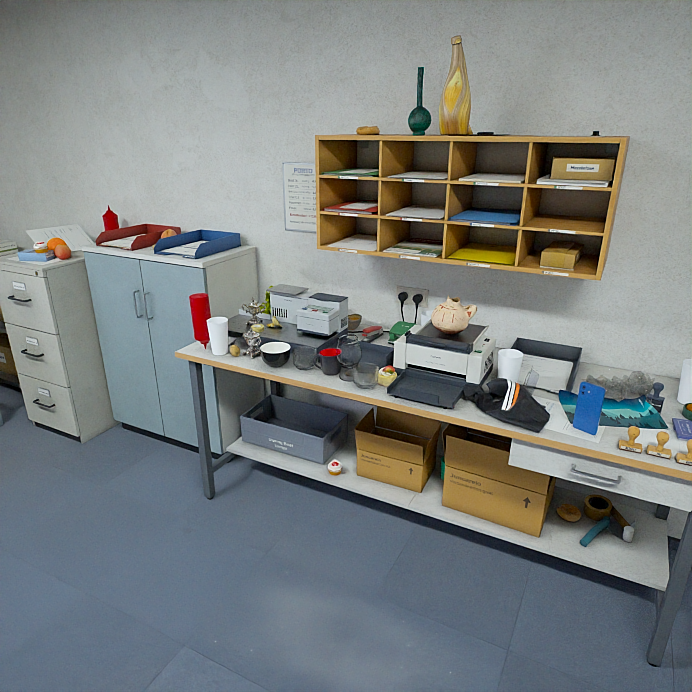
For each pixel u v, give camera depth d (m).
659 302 2.027
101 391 3.137
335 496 2.650
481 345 1.990
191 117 2.712
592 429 1.684
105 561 2.254
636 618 1.993
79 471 2.841
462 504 2.253
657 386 1.777
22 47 3.080
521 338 2.284
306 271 2.705
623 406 1.862
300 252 2.684
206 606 2.043
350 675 1.786
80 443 3.092
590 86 1.898
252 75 2.480
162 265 2.570
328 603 2.056
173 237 2.701
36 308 2.816
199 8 2.490
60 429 3.107
